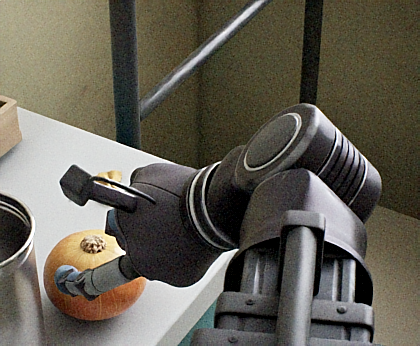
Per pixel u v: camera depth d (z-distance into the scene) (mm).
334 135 638
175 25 2083
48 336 913
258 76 2153
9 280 792
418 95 1953
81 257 891
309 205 586
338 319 512
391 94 1988
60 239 1011
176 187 736
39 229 1024
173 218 728
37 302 841
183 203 717
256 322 516
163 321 921
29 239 795
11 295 801
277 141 639
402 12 1875
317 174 628
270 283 549
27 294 818
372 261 1815
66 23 1758
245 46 2129
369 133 2070
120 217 749
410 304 1729
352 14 1940
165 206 731
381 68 1969
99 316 895
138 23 1959
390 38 1921
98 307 887
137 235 743
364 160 657
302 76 1755
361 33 1952
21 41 1667
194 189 711
